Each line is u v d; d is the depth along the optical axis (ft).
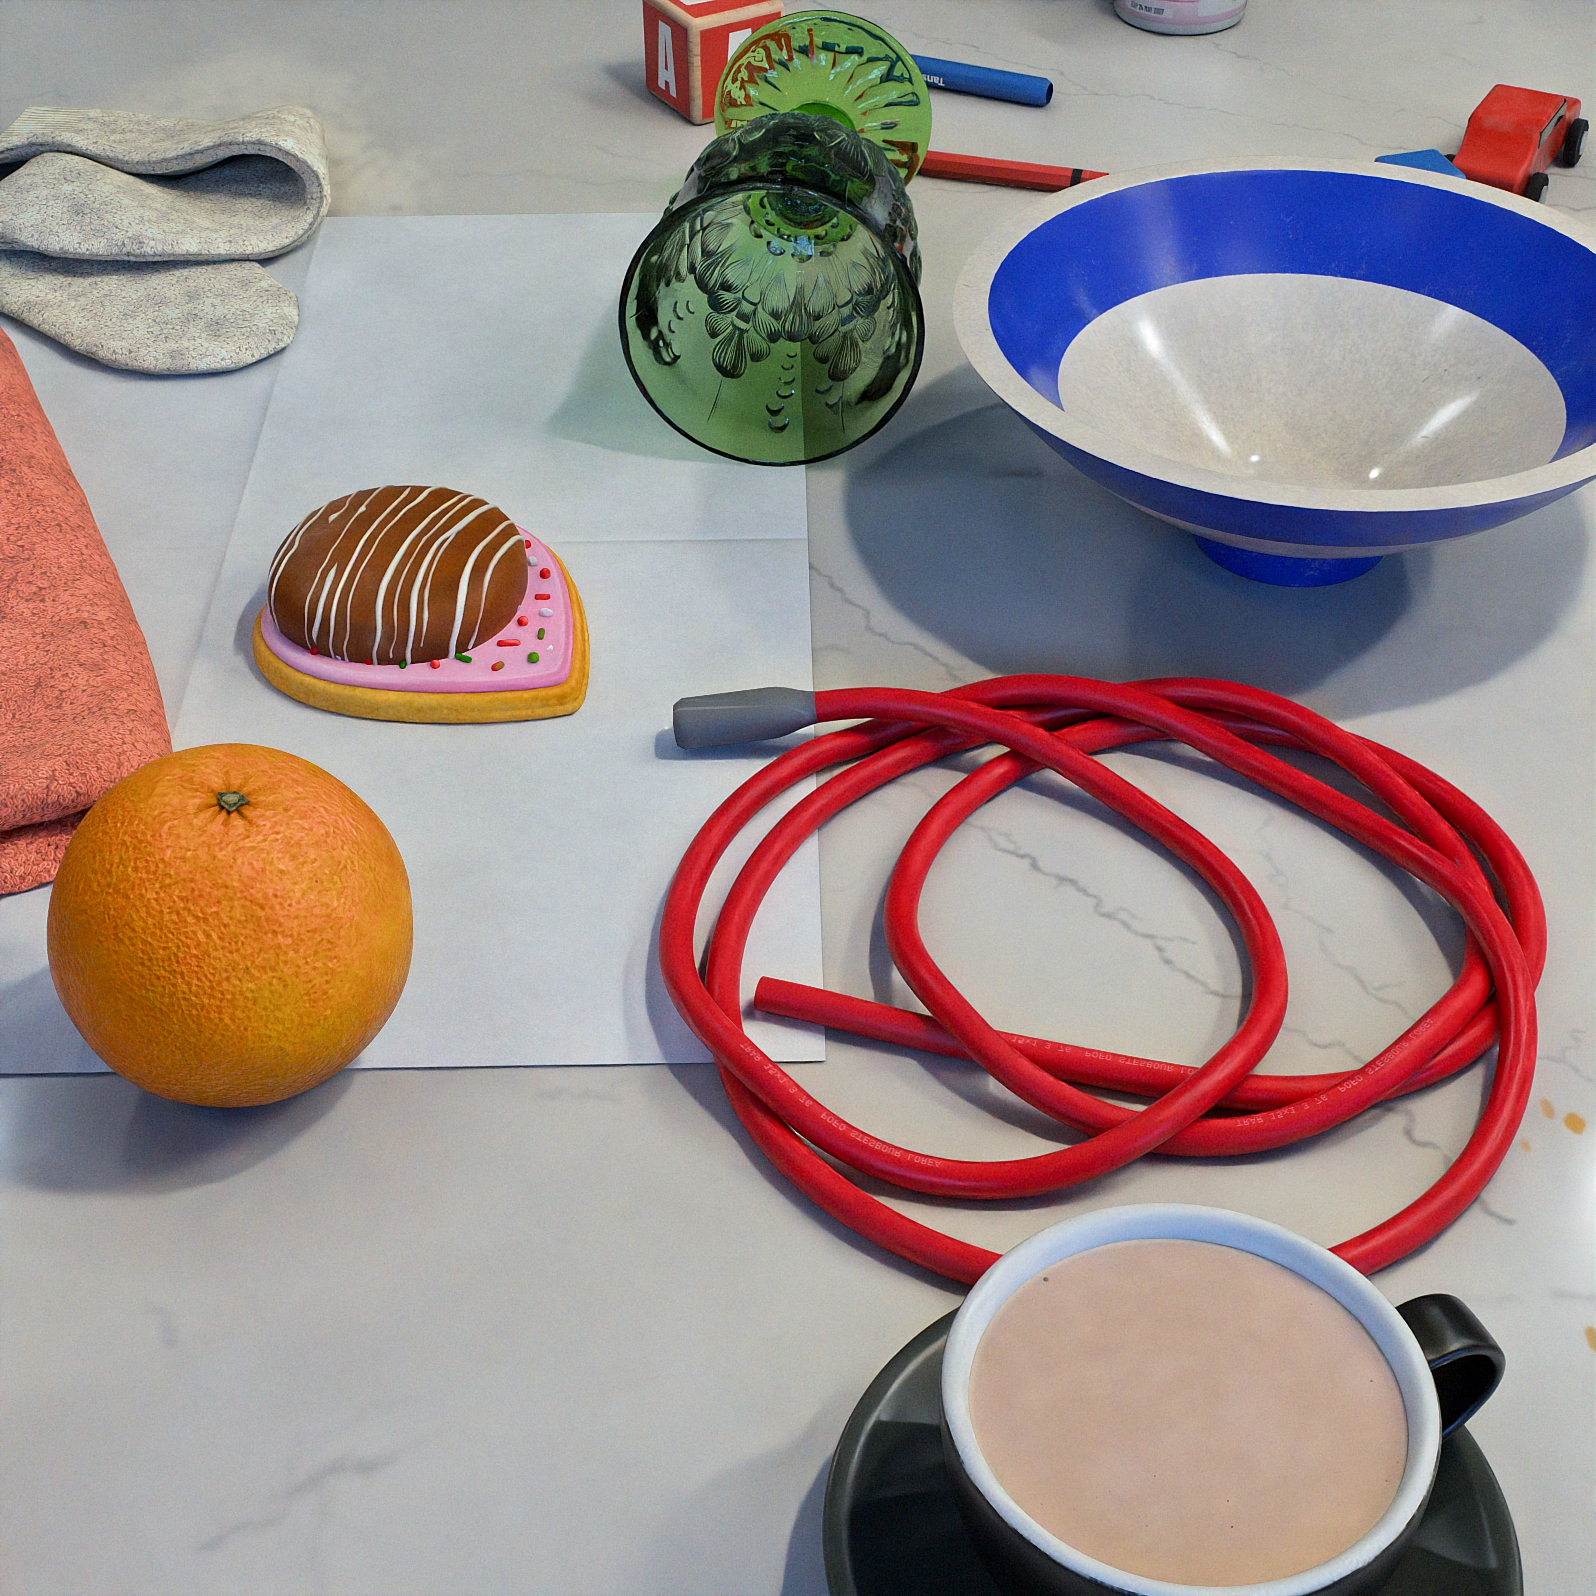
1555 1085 1.780
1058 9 3.323
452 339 2.634
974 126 3.040
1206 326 2.396
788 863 1.971
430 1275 1.654
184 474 2.430
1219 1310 1.410
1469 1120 1.754
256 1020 1.629
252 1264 1.663
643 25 3.073
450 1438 1.553
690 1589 1.468
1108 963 1.882
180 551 2.324
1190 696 2.074
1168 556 2.308
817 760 2.043
